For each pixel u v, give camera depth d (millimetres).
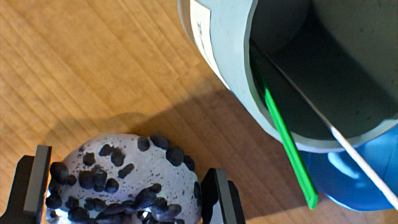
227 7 99
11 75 164
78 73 172
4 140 175
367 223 268
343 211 255
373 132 118
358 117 125
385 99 125
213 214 182
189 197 180
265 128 107
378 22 137
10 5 153
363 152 184
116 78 178
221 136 205
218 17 106
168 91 187
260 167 220
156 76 183
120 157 164
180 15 165
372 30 141
